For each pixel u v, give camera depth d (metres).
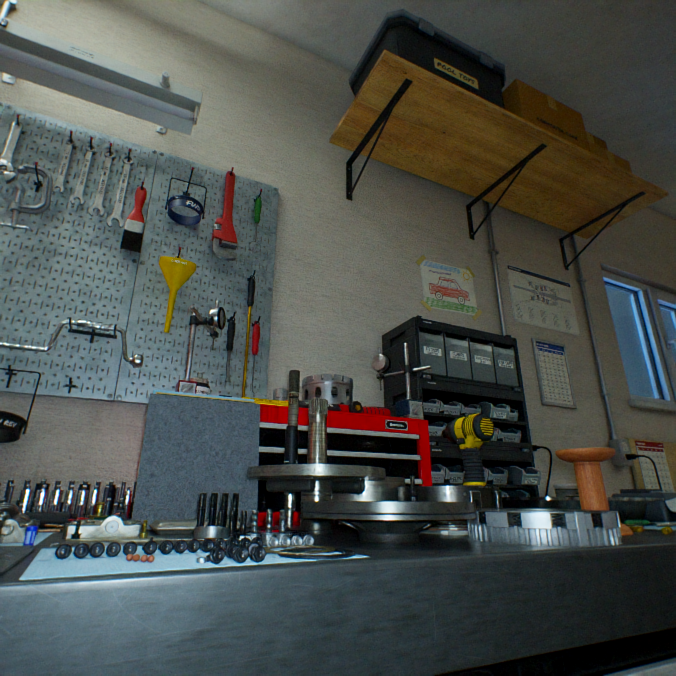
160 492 0.828
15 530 0.556
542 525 0.569
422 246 1.835
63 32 1.408
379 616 0.403
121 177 1.294
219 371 1.273
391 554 0.464
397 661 0.398
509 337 1.599
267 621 0.361
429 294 1.765
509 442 1.441
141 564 0.382
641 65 1.953
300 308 1.481
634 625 0.538
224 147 1.547
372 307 1.619
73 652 0.302
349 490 0.778
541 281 2.122
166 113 1.378
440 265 1.846
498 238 2.080
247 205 1.492
